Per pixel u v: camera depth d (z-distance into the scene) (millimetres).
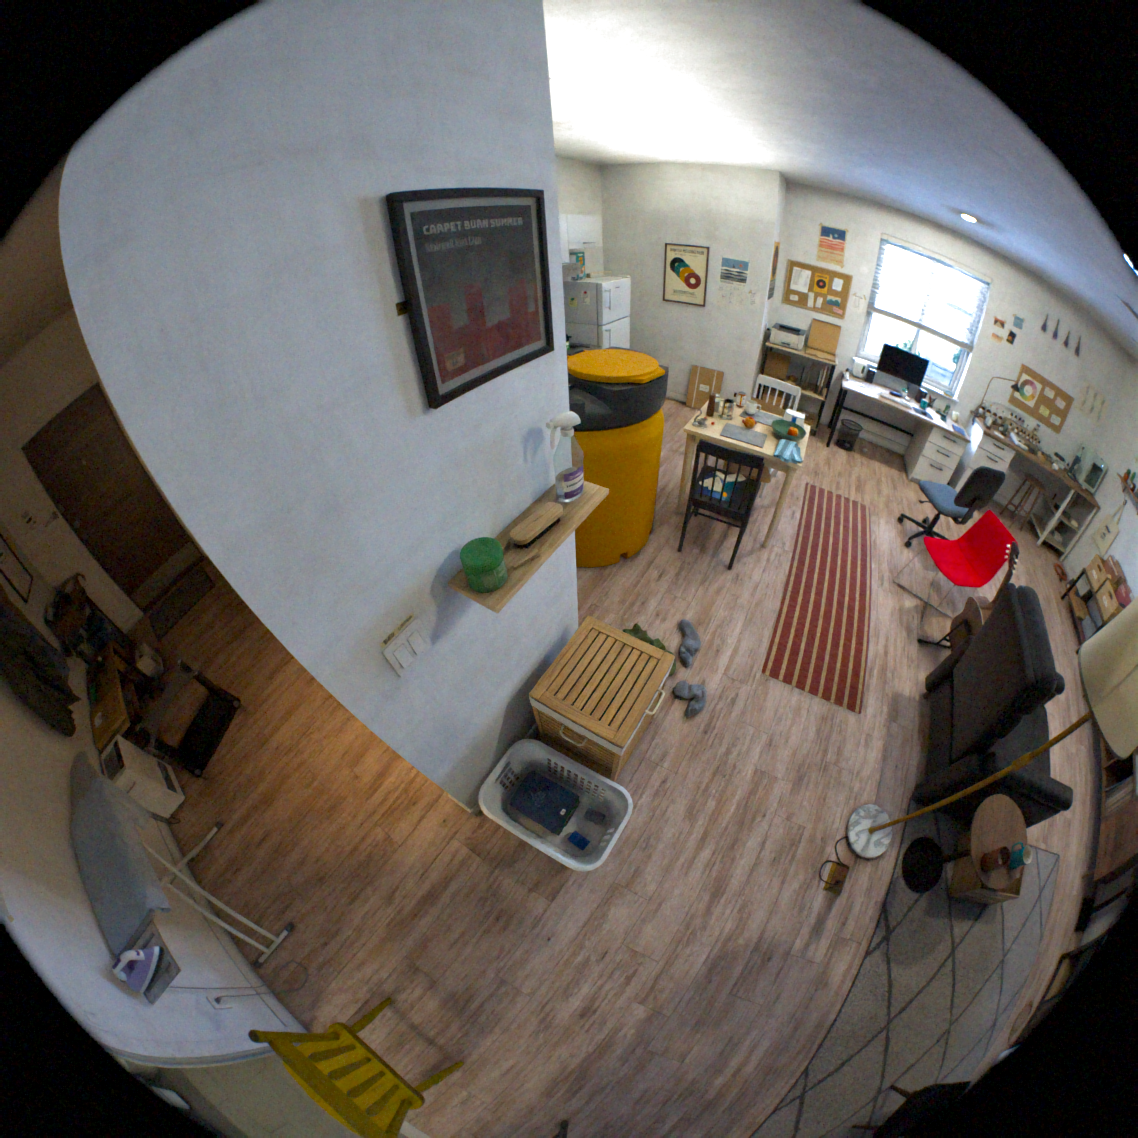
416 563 821
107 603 2254
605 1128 613
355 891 1395
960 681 1396
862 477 3338
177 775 1686
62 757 922
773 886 1329
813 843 1424
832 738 1759
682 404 4396
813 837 1444
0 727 526
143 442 303
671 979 1117
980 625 1504
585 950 1241
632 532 2563
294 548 559
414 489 737
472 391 754
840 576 2492
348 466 591
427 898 1400
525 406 916
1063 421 1940
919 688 1852
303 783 1747
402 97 296
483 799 1490
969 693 1259
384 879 1447
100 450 1849
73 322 1154
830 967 1004
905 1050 508
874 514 2948
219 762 1783
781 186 2328
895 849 1298
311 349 448
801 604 2359
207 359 332
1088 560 1881
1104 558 1605
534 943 1270
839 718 1826
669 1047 895
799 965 1051
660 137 1723
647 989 1098
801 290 3228
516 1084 802
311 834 1565
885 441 3723
